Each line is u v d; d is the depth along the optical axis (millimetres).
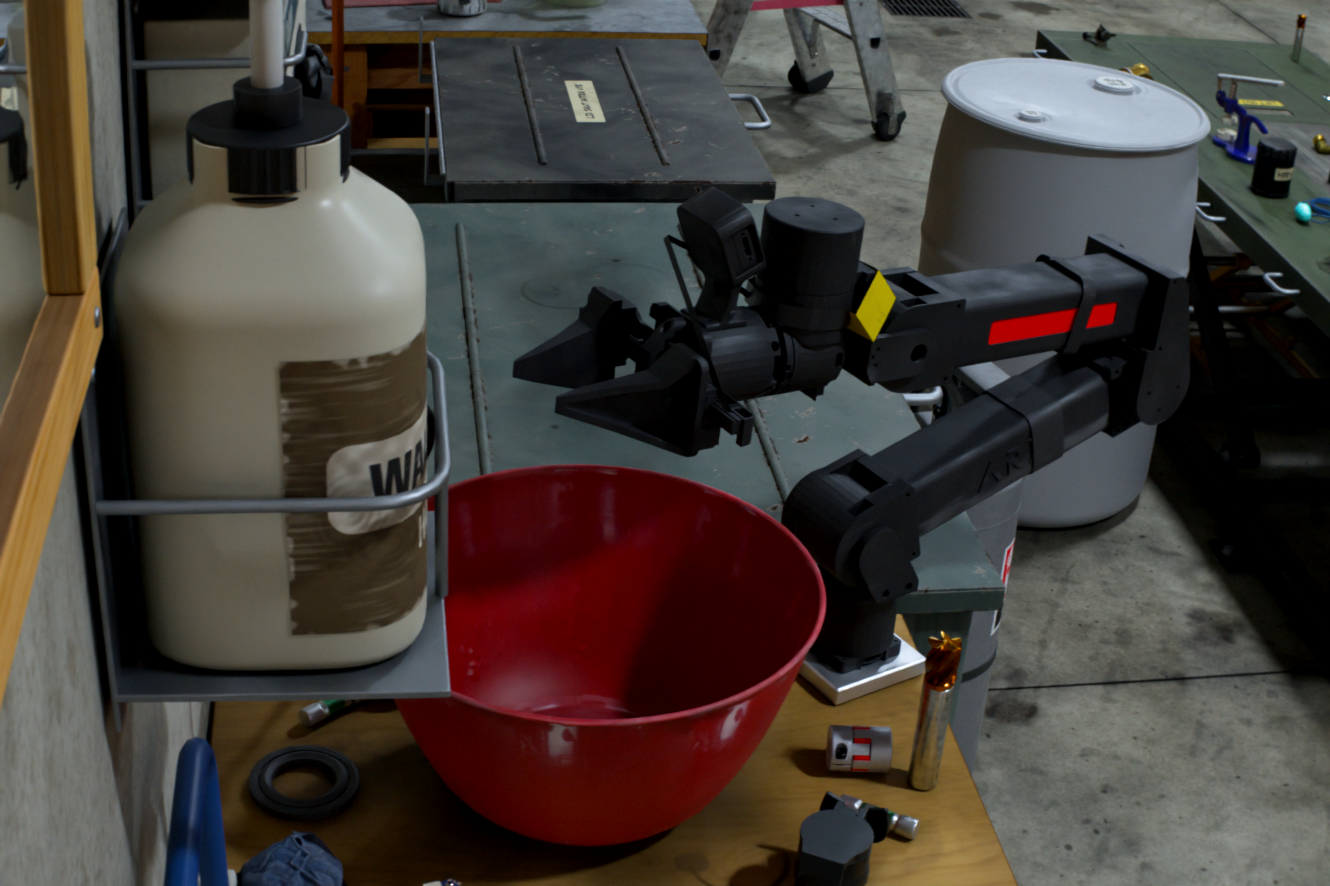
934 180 3199
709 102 2423
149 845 907
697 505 1241
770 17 6207
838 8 6370
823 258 1114
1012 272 1264
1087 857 2518
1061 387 1311
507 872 1116
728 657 1229
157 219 740
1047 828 2572
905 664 1308
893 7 6437
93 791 739
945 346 1201
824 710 1280
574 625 1271
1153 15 6638
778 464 1566
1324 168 3489
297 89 728
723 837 1156
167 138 878
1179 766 2707
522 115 2338
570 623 1270
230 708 1243
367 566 770
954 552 1461
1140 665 2940
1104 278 1276
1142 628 3036
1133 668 2932
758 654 1204
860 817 1099
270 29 715
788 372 1139
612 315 1126
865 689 1293
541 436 1594
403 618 795
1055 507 3249
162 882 951
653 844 1146
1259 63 4133
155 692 773
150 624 786
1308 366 3895
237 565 759
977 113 3031
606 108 2379
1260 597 3136
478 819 1158
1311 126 3729
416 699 1056
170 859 832
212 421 728
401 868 1113
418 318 744
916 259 4384
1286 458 3598
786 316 1128
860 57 5025
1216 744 2758
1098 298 1271
